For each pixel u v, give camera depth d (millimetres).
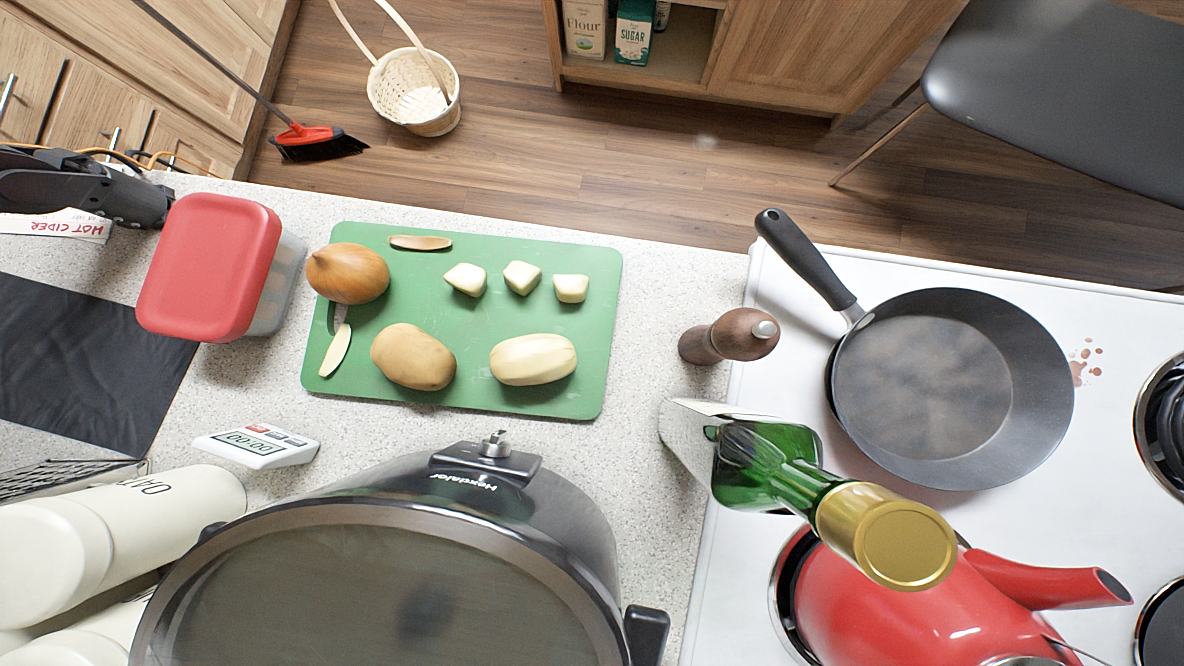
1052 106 878
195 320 347
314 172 1380
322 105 1402
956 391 392
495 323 400
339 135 1283
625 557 391
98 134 920
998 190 1380
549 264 406
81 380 404
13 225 417
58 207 339
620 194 1375
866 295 416
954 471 372
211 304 348
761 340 256
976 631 268
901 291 417
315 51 1420
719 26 1051
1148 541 395
